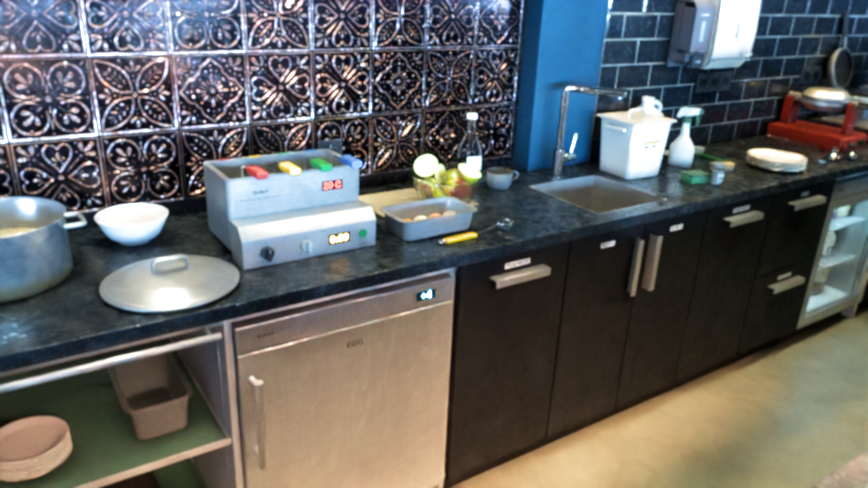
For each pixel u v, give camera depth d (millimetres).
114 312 1437
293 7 2015
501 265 1948
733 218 2524
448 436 2080
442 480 2146
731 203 2514
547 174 2612
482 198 2292
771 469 2404
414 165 2224
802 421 2681
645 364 2545
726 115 3229
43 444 1539
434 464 2069
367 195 2269
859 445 2552
